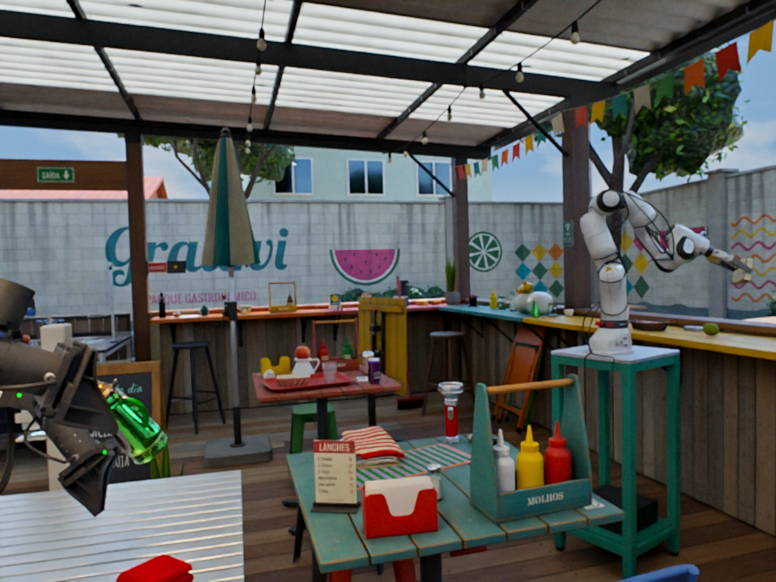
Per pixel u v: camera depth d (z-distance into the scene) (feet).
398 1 10.189
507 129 18.683
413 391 19.773
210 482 5.148
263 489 11.236
